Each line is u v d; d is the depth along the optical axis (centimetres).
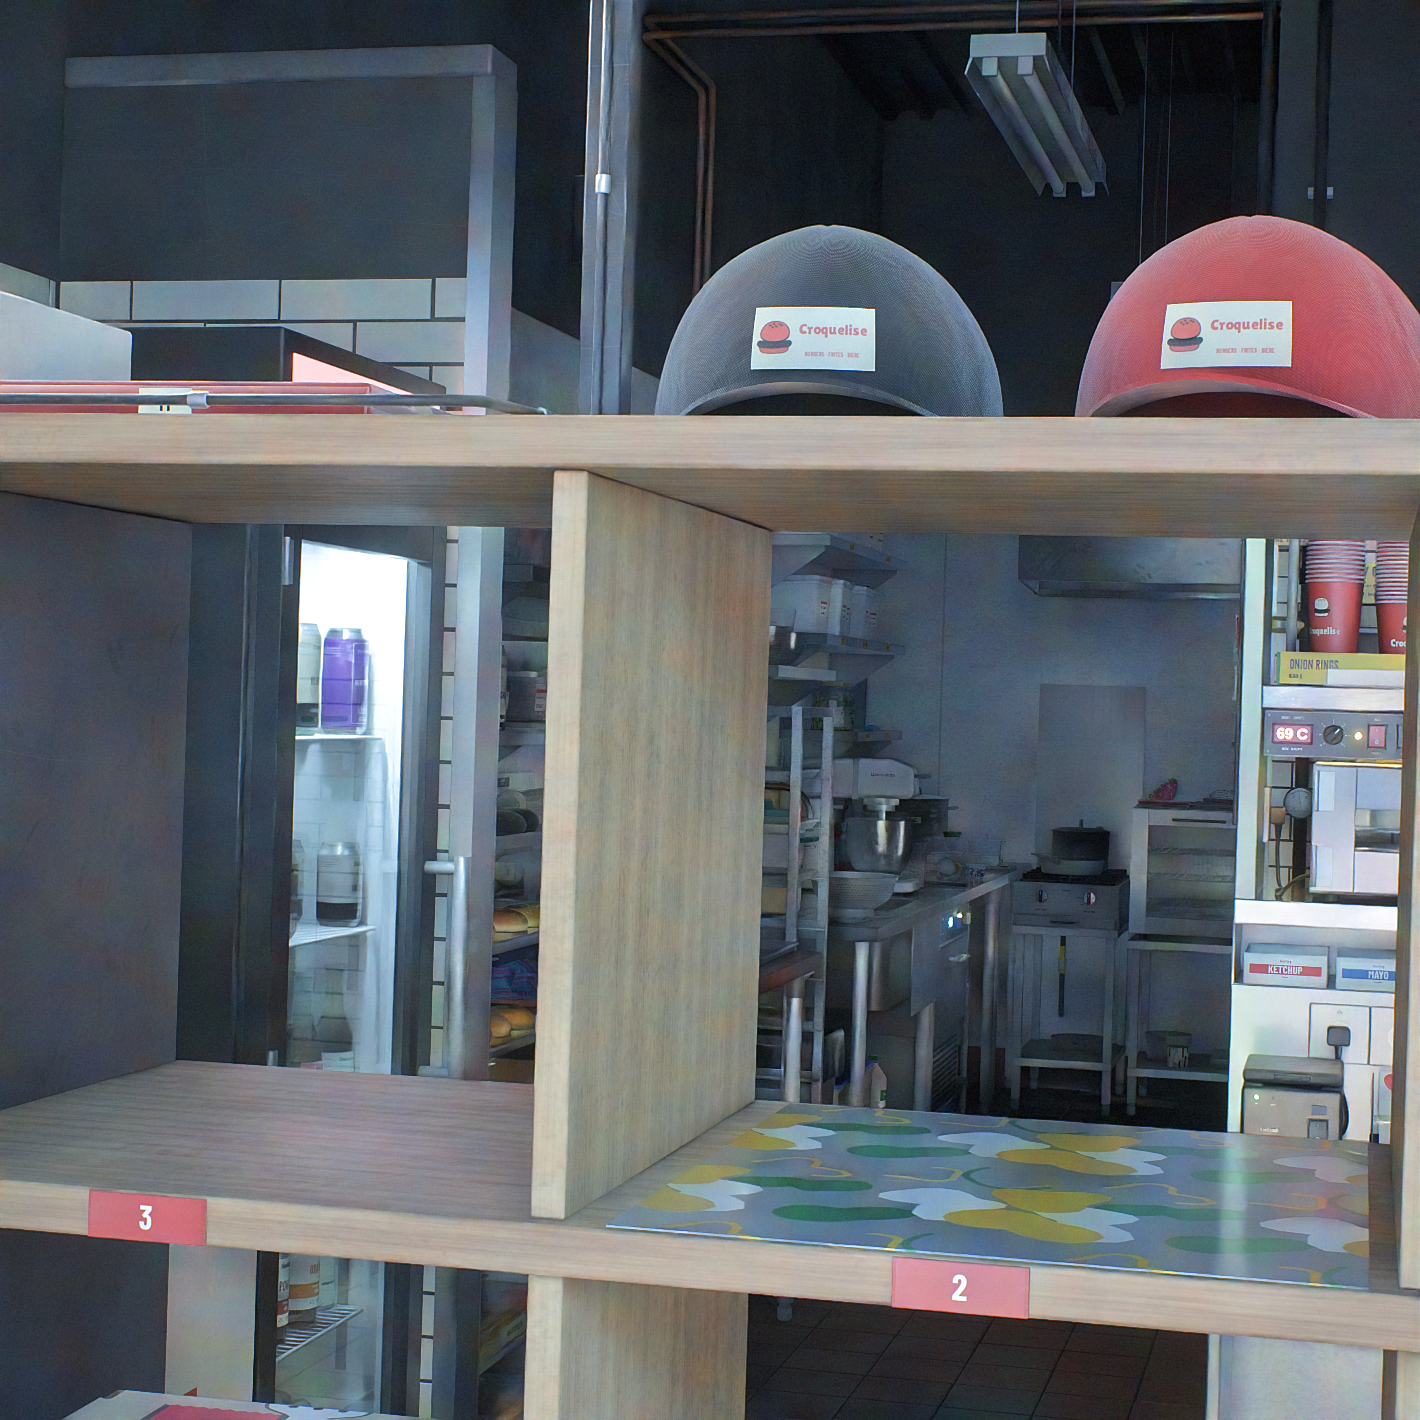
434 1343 387.9
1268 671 400.4
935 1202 134.5
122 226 401.6
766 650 166.3
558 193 648.7
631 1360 140.0
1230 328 126.8
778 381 125.8
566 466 126.3
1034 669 1053.1
